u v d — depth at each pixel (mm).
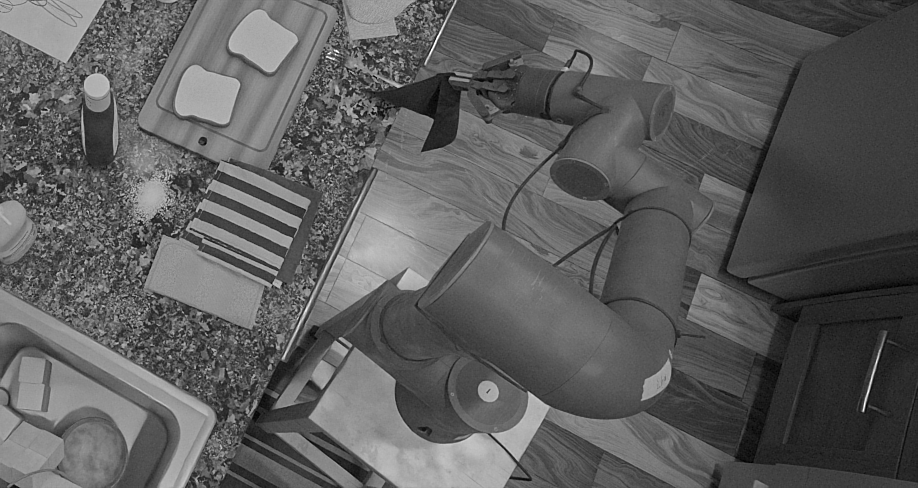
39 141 1427
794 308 2171
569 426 2151
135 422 1473
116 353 1310
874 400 1848
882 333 1842
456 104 1354
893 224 1801
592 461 2124
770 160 2296
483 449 1322
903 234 1787
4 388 1478
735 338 2218
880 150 1949
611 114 1071
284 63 1453
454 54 2483
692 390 2177
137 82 1462
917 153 1861
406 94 1380
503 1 2537
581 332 750
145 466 1450
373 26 1489
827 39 2486
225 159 1398
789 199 2129
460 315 786
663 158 2376
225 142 1408
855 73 2180
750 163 2370
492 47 2489
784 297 2203
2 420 1389
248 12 1485
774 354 2206
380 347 1142
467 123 2414
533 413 1338
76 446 1450
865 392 1804
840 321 2012
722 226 2313
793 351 2089
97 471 1440
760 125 2405
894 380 1826
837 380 1945
